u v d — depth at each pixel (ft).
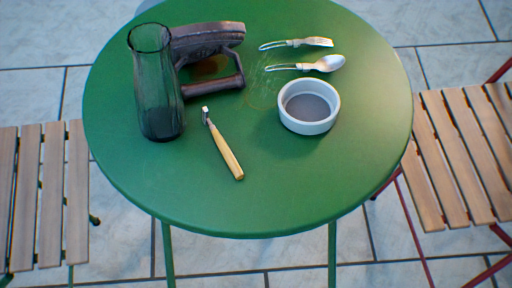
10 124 6.658
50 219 4.194
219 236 3.257
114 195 6.135
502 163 4.488
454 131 4.660
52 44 7.384
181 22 4.159
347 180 3.413
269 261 5.715
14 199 4.418
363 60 3.957
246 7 4.251
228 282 5.595
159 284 5.580
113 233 5.884
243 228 3.233
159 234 5.874
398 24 7.619
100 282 5.591
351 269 5.673
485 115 4.754
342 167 3.465
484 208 4.262
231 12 4.220
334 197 3.348
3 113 6.747
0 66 7.165
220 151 3.477
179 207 3.306
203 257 5.734
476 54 7.314
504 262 4.593
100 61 3.941
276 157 3.503
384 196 6.140
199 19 4.177
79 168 4.444
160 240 5.836
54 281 5.590
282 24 4.152
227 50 3.770
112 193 6.149
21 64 7.186
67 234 4.127
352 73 3.890
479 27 7.596
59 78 7.057
